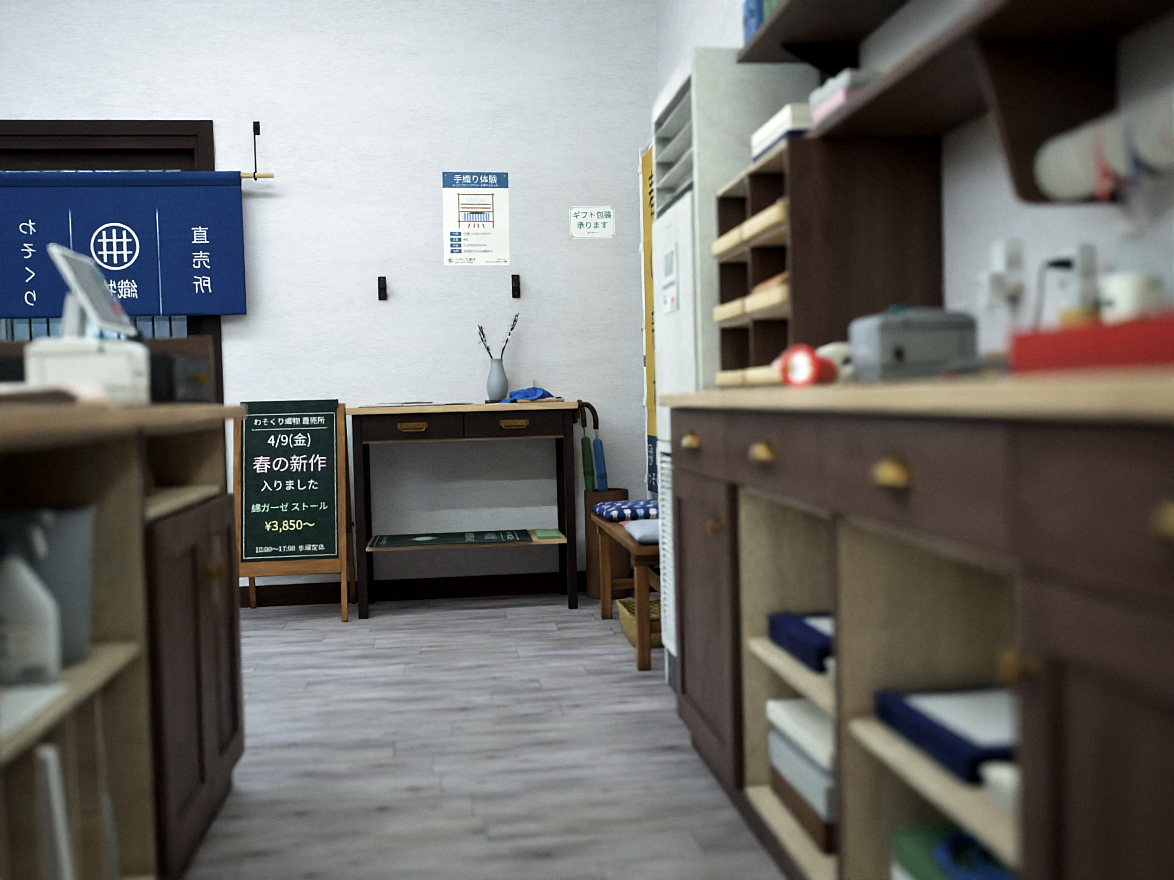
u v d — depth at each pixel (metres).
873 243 2.297
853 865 1.746
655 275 3.478
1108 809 1.004
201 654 2.288
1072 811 1.064
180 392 2.223
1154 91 1.618
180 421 2.043
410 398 5.220
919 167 2.303
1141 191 1.656
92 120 5.003
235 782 2.752
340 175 5.150
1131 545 0.944
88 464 1.940
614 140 5.289
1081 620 1.024
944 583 1.747
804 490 1.816
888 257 2.301
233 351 5.121
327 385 5.174
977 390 1.156
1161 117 1.359
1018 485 1.129
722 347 2.879
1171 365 0.928
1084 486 1.012
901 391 1.350
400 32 5.160
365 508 5.149
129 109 5.034
